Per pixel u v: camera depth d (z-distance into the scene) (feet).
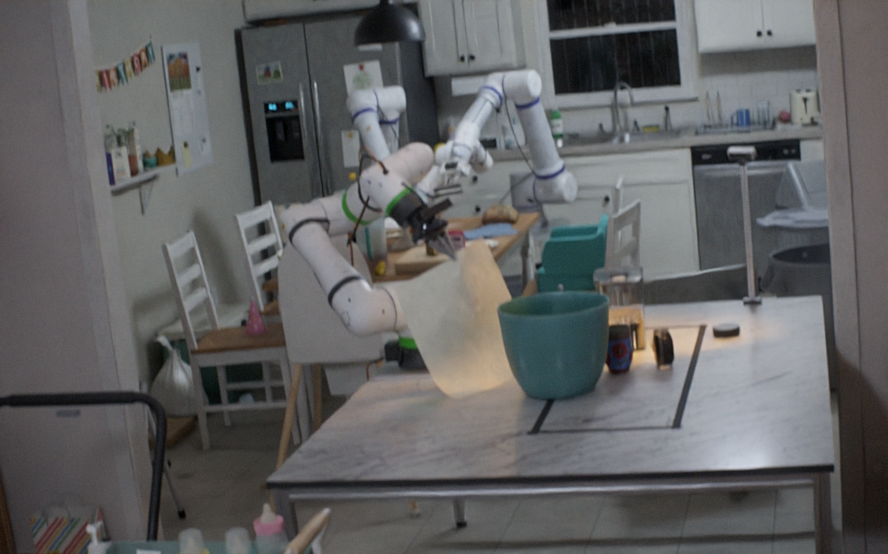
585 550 15.597
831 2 13.134
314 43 27.084
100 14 22.192
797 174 23.302
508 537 16.227
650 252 27.146
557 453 11.166
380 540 16.539
